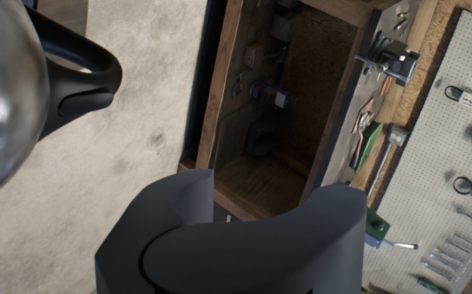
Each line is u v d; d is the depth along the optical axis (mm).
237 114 2397
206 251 124
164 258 117
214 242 129
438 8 2325
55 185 1643
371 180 2711
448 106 2357
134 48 1798
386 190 2638
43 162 1547
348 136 2055
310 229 142
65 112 232
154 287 105
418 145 2483
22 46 190
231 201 2302
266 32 2367
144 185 2235
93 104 248
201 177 193
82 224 1877
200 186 187
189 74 2238
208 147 2321
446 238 2493
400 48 1798
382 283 2779
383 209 2672
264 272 115
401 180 2575
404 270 2676
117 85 277
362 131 2348
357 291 162
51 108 221
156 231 132
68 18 455
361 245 164
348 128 1978
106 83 262
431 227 2529
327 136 1926
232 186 2521
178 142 2387
